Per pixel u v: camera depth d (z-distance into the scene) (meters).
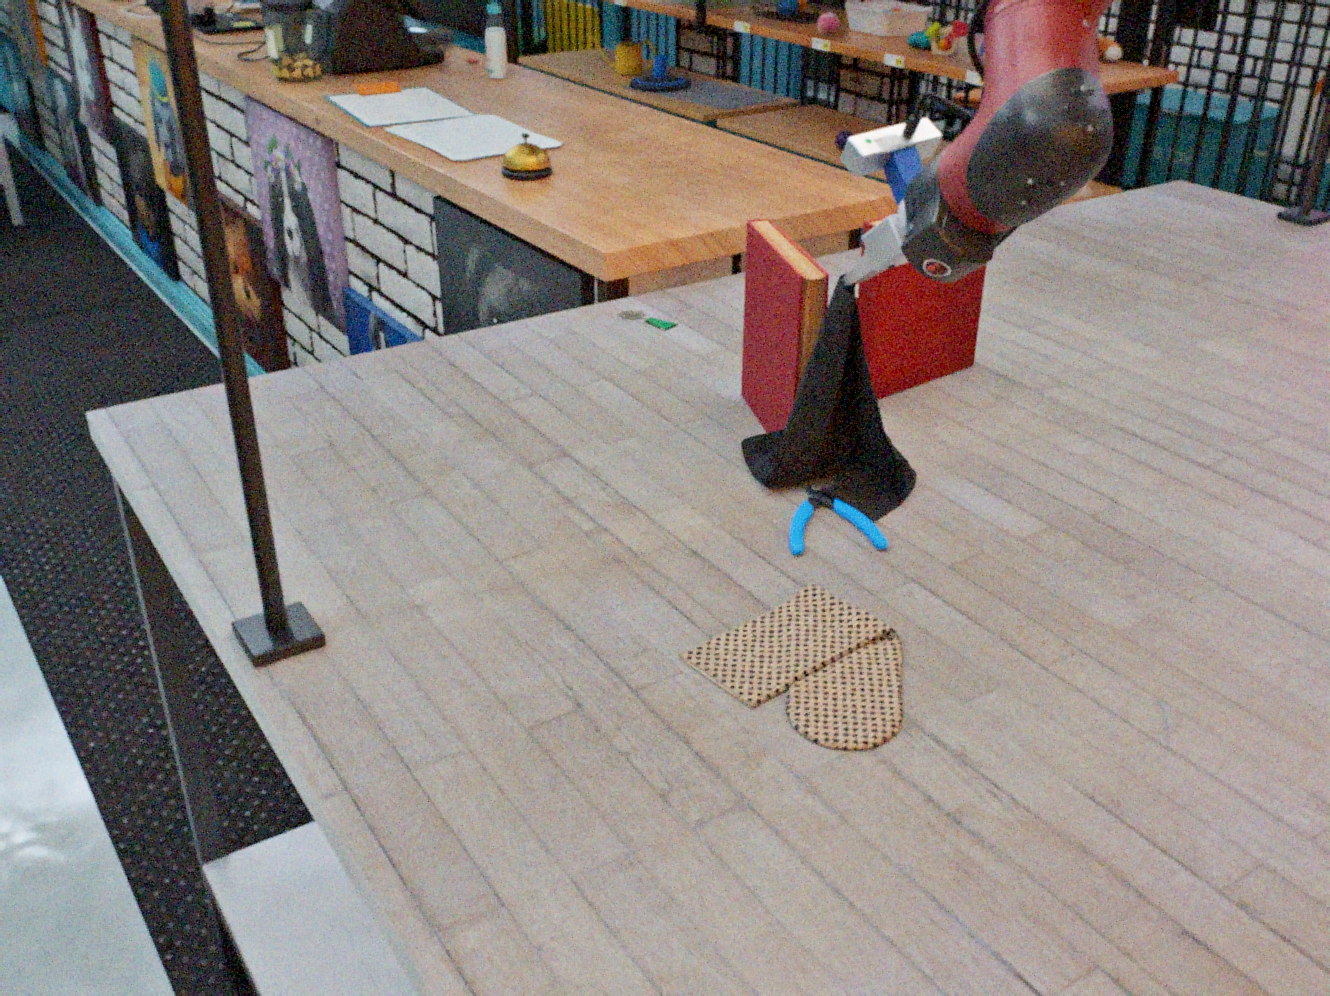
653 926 0.792
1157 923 0.796
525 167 2.105
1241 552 1.190
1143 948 0.779
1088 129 0.930
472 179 2.124
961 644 1.058
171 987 1.834
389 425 1.423
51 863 2.049
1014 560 1.176
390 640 1.060
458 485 1.299
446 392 1.502
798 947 0.778
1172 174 5.391
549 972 0.761
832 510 1.257
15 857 2.061
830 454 1.301
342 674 1.019
